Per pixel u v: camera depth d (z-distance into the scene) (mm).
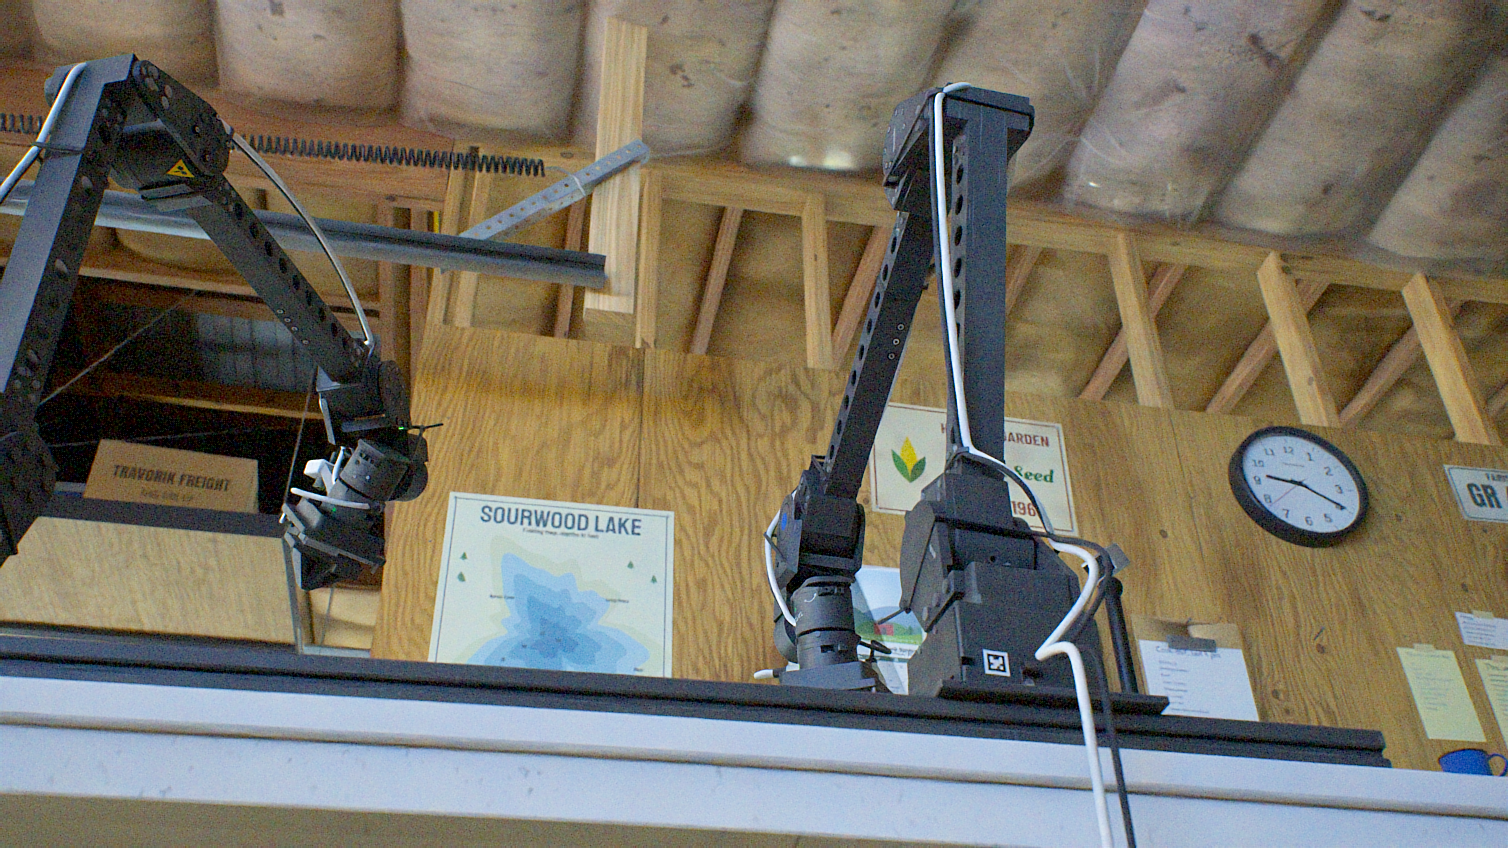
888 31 3162
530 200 2753
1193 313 4071
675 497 2919
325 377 1514
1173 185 3517
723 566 2842
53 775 741
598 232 2761
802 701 826
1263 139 3472
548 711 788
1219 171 3535
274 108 3387
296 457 6074
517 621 2690
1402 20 3160
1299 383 3509
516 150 3447
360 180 3308
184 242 3861
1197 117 3343
